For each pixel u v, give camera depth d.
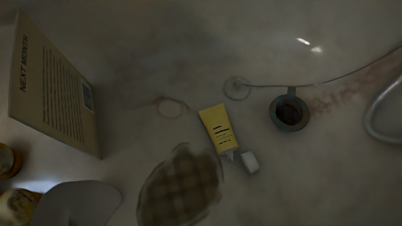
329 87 0.536
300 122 0.491
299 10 0.527
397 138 0.399
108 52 0.561
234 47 0.599
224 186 0.479
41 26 0.455
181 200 0.472
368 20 0.450
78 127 0.443
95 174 0.503
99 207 0.459
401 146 0.406
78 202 0.435
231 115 0.540
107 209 0.465
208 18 0.551
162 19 0.530
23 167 0.516
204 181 0.484
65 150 0.528
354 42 0.492
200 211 0.462
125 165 0.508
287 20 0.552
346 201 0.427
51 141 0.538
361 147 0.470
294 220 0.442
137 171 0.501
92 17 0.478
